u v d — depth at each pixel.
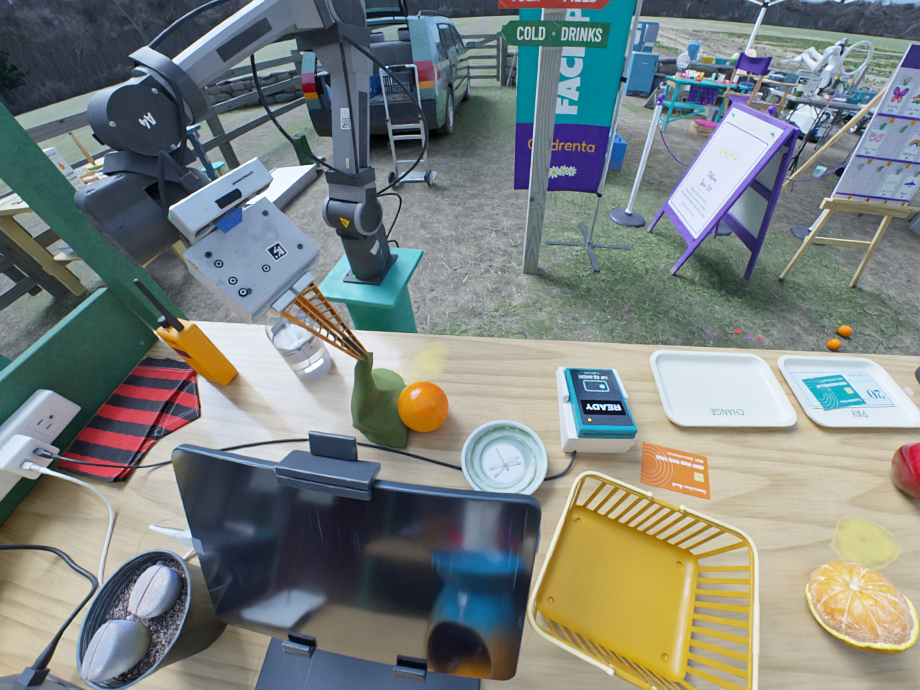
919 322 1.590
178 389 0.435
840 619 0.204
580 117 1.609
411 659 0.196
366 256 0.544
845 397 0.380
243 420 0.411
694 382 0.421
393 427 0.378
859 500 0.295
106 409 0.407
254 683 0.225
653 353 0.447
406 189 2.964
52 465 0.359
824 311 1.694
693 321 1.691
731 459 0.345
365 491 0.165
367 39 0.359
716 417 0.382
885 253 2.127
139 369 0.466
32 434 0.321
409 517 0.171
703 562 0.277
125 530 0.308
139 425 0.395
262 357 0.488
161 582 0.212
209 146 3.465
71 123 2.080
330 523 0.179
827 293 1.811
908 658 0.202
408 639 0.192
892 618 0.184
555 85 1.230
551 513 0.325
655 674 0.210
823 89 4.060
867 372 0.406
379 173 3.308
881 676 0.198
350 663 0.232
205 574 0.205
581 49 1.366
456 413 0.415
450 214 2.574
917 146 1.310
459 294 1.908
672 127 4.569
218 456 0.182
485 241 2.280
